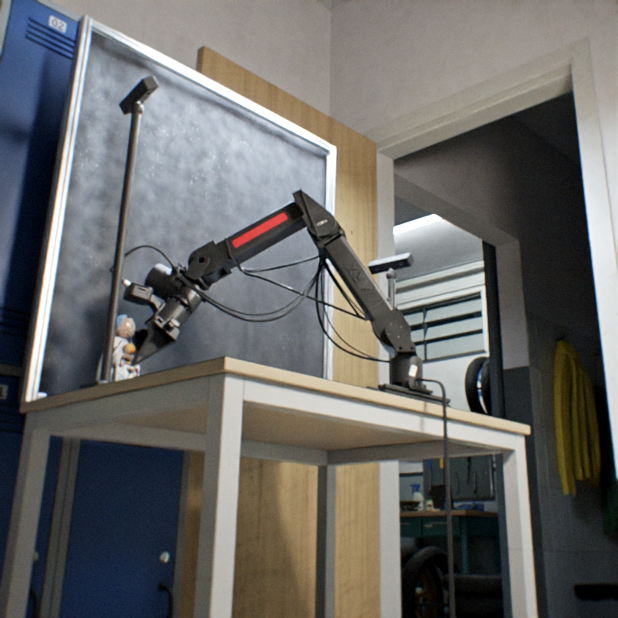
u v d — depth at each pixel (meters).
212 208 1.991
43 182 1.734
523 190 4.548
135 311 1.744
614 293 2.242
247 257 1.613
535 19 2.718
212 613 1.010
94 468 1.665
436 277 7.287
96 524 1.638
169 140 1.941
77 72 1.744
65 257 1.643
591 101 2.468
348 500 2.489
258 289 2.048
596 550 4.171
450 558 1.311
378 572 2.514
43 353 1.558
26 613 1.492
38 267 1.677
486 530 6.055
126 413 1.261
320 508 1.973
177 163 1.944
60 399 1.395
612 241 2.290
